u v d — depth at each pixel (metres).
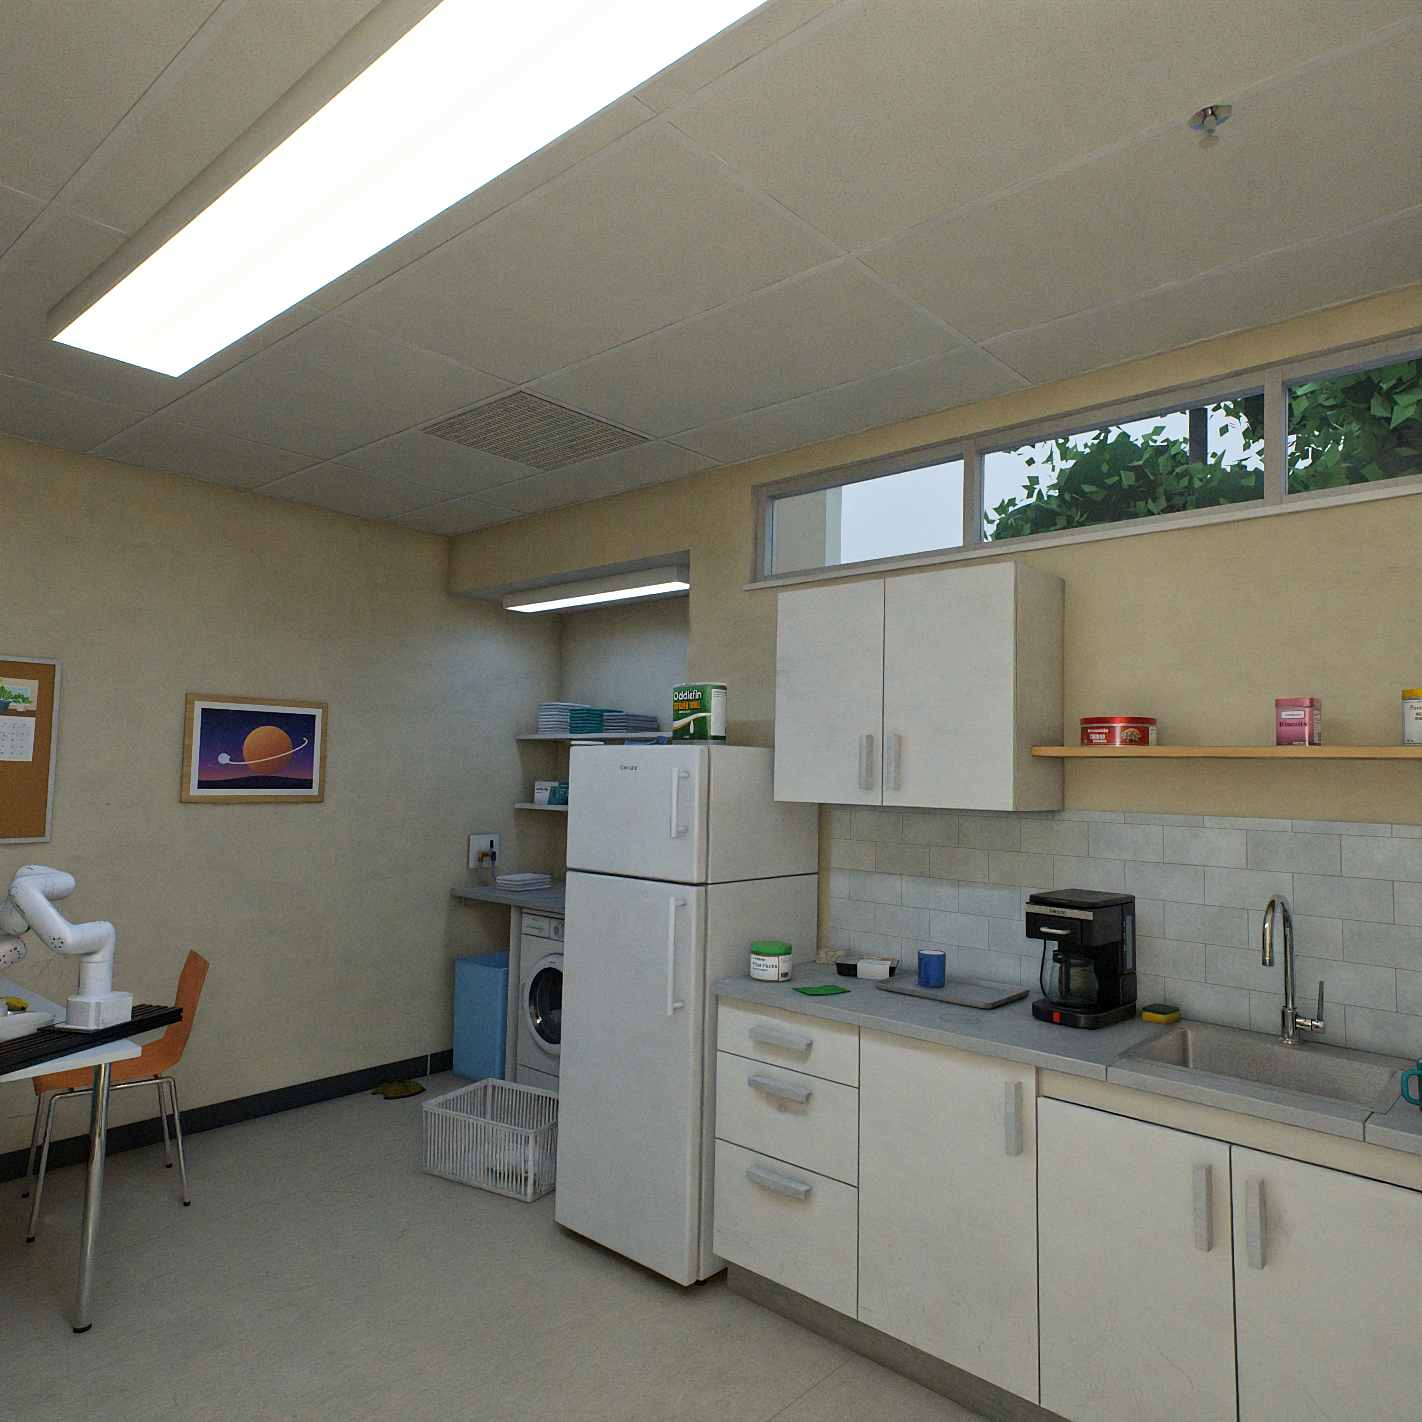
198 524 4.197
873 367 2.899
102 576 3.932
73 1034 2.755
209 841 4.201
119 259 2.339
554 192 2.068
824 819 3.438
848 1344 2.677
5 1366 2.576
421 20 1.517
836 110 1.801
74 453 3.874
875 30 1.613
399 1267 3.059
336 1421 2.358
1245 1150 2.014
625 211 2.129
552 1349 2.645
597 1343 2.675
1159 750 2.505
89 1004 2.785
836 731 3.025
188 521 4.169
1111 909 2.545
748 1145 2.848
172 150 1.977
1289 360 2.585
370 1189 3.610
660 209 2.119
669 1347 2.663
